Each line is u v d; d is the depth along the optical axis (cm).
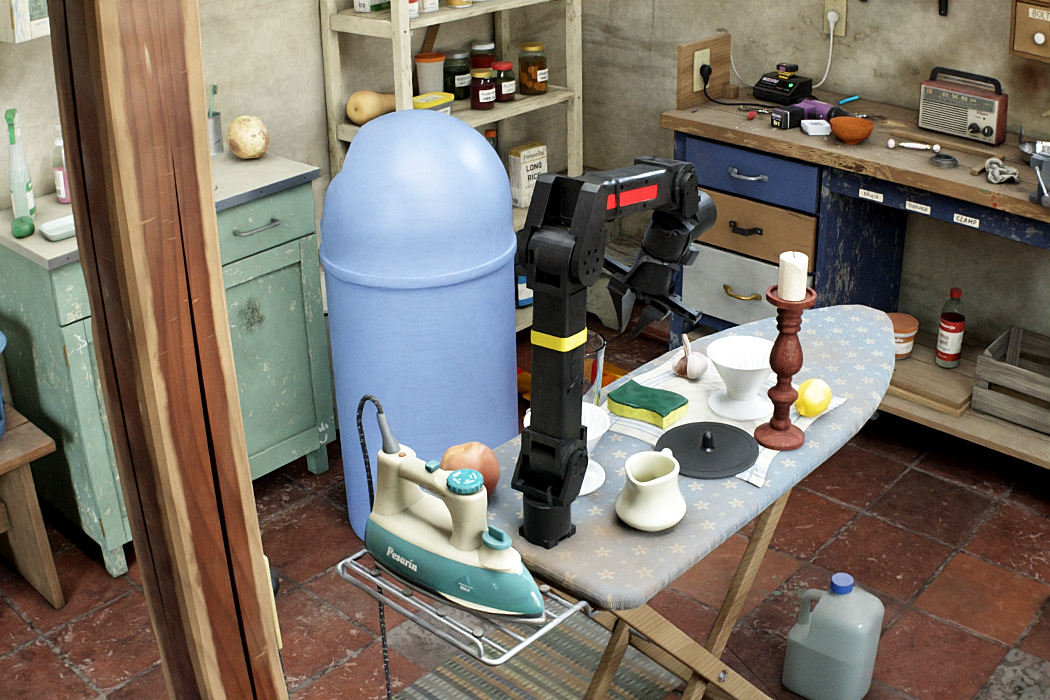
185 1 93.1
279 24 335.2
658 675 259.8
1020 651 259.0
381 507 150.0
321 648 270.4
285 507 324.3
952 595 280.3
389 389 282.9
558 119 437.5
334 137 357.6
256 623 118.0
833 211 323.0
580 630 274.9
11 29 252.0
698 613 279.7
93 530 289.1
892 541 302.5
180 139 96.7
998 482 325.2
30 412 294.4
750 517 161.6
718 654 189.8
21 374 290.3
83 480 282.1
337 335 287.4
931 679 253.2
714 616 278.4
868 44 354.4
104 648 268.1
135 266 97.0
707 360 200.8
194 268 101.5
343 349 286.7
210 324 104.4
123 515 288.1
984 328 358.6
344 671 263.2
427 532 146.3
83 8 88.6
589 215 139.5
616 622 199.8
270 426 317.6
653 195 154.2
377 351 279.7
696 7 393.1
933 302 368.7
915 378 332.4
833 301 337.5
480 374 286.3
